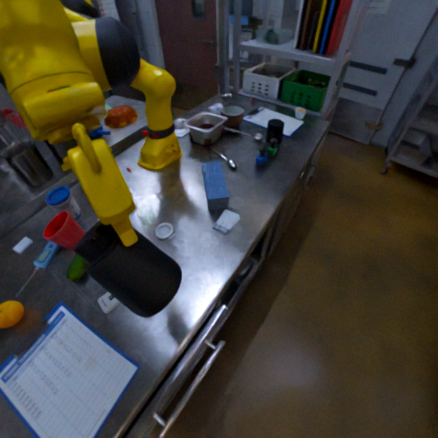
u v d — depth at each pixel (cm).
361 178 219.0
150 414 46.9
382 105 221.0
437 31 165.4
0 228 71.1
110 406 41.7
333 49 112.3
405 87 202.9
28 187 82.4
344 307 135.2
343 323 128.5
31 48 16.7
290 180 89.6
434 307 131.0
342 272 151.7
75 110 16.4
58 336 50.6
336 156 243.8
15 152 78.1
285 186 87.3
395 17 169.6
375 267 153.0
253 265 130.8
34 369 45.6
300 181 122.4
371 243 166.9
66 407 41.3
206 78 263.0
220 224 74.8
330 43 103.8
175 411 50.7
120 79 29.3
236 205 80.9
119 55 26.5
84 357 47.8
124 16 227.5
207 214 78.3
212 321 62.2
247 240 71.1
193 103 302.8
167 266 29.7
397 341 119.1
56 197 68.2
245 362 116.8
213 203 76.4
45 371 45.4
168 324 54.4
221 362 117.0
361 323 127.7
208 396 105.6
